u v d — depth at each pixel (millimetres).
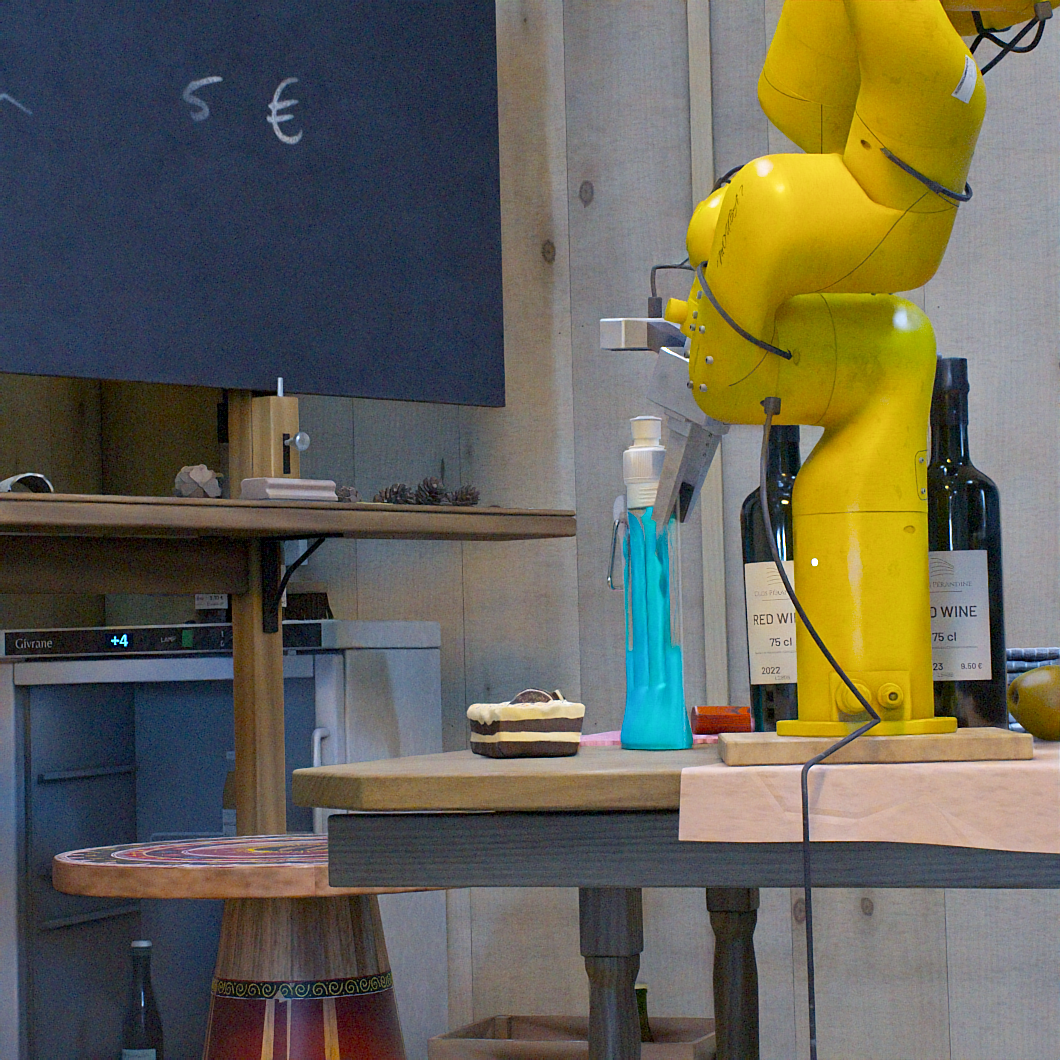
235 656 3801
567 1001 4600
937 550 2243
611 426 4615
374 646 4334
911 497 2058
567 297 4646
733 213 1999
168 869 2746
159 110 3674
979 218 4449
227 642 4218
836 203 1977
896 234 1989
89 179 3584
